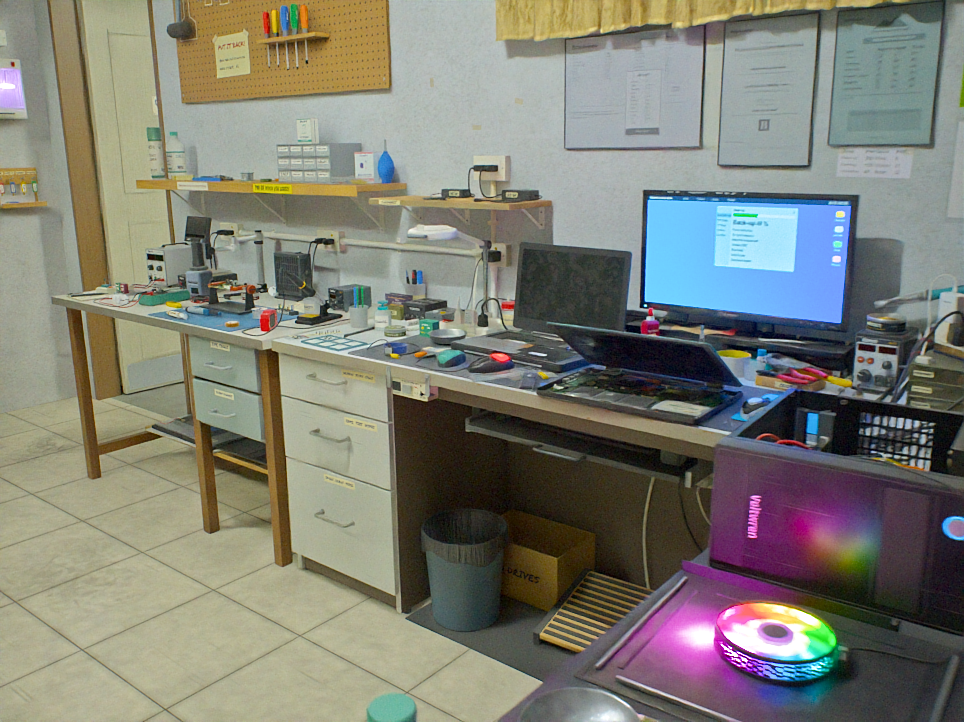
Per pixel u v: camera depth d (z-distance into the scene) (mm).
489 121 2596
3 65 4058
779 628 898
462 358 2180
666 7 2125
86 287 4416
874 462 974
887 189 1933
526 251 2441
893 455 1206
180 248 3493
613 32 2283
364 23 2815
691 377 1902
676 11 2107
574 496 2562
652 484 2364
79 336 3331
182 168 3538
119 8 4298
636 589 2339
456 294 2813
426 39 2689
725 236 2089
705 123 2170
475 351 2249
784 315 2034
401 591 2400
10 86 4096
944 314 1726
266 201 3346
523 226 2590
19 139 4238
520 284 2462
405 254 2925
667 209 2172
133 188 4485
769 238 2022
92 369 4525
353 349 2364
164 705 2048
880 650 884
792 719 790
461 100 2648
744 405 1713
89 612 2465
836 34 1929
